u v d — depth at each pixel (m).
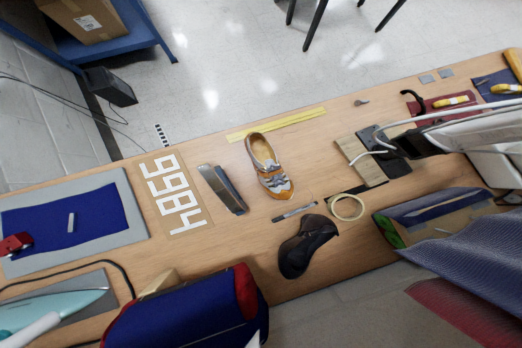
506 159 0.413
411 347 0.264
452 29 1.402
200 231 0.441
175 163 0.461
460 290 0.161
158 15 1.352
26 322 0.335
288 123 0.483
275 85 1.297
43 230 0.420
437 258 0.171
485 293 0.125
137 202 0.443
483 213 0.382
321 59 1.336
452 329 0.271
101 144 1.078
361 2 1.361
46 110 0.847
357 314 0.342
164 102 1.257
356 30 1.378
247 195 0.456
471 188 0.401
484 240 0.174
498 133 0.227
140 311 0.287
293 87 1.298
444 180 0.475
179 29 1.340
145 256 0.430
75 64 1.110
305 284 0.430
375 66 1.339
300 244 0.417
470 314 0.134
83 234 0.421
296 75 1.312
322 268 0.436
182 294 0.295
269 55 1.329
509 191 0.449
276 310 0.413
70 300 0.372
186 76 1.289
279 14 1.381
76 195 0.433
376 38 1.373
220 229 0.443
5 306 0.383
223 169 0.464
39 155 0.718
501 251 0.153
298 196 0.459
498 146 0.416
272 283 0.429
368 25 1.387
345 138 0.469
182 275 0.426
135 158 0.462
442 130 0.295
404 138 0.386
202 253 0.434
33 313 0.349
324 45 1.353
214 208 0.450
